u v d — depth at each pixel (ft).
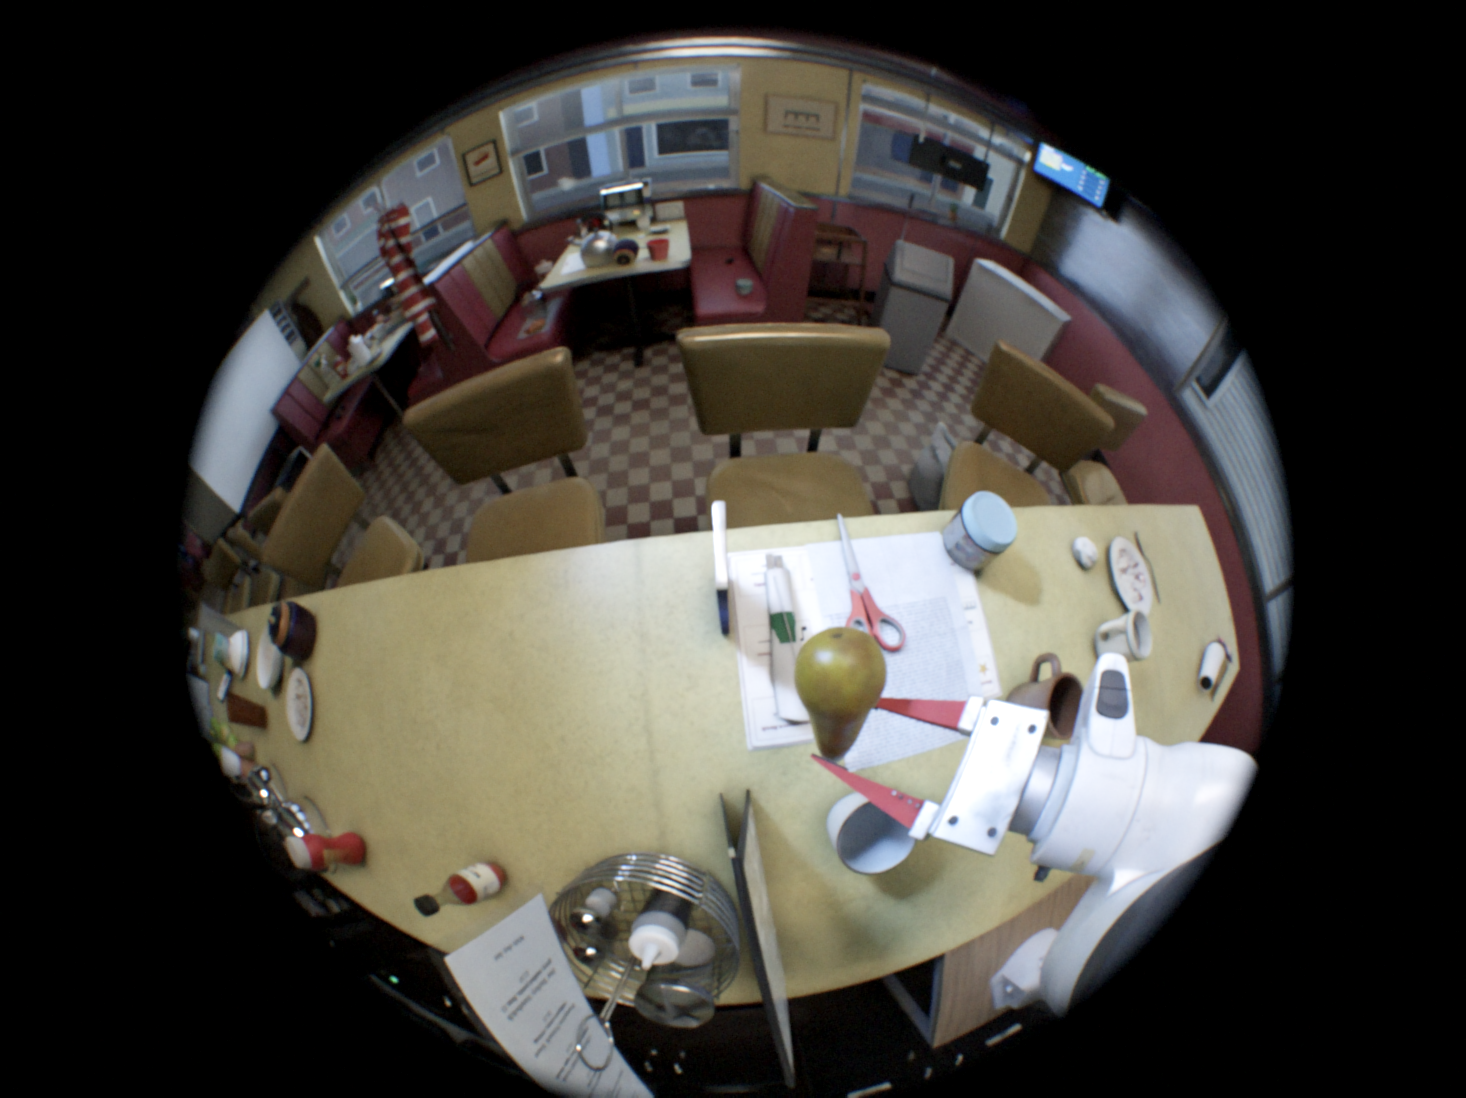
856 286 7.458
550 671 1.427
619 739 1.333
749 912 0.516
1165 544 1.727
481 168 2.737
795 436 5.840
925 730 1.337
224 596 2.283
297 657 1.211
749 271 5.689
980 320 6.474
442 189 2.745
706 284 5.422
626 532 5.153
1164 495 4.022
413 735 1.262
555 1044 0.180
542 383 2.108
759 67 1.709
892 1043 1.040
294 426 3.543
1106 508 1.813
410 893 0.878
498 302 4.815
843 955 0.937
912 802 0.627
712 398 2.444
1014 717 0.559
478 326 4.372
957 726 0.673
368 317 4.667
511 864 1.076
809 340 2.089
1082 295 4.363
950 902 1.004
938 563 1.622
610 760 1.299
